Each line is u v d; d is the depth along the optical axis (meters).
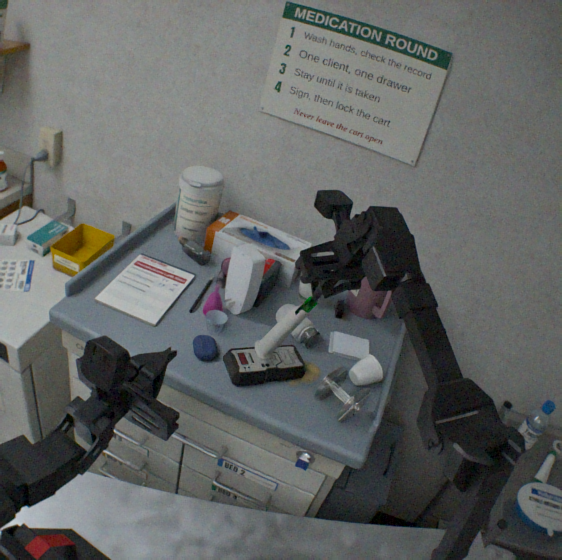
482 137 1.141
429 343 0.591
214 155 1.400
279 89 1.246
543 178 1.130
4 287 1.283
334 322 1.202
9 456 0.467
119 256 1.201
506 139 1.122
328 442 0.907
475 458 0.478
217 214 1.343
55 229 1.490
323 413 0.961
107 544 0.717
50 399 1.368
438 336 0.603
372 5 1.077
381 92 1.168
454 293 1.354
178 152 1.431
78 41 1.358
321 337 1.146
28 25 1.380
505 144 1.128
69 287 1.030
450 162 1.198
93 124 1.479
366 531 0.859
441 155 1.198
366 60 1.142
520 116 1.084
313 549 0.808
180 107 1.363
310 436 0.910
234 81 1.279
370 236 0.665
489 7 0.987
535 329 1.317
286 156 1.334
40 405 1.319
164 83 1.342
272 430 0.927
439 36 1.062
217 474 1.061
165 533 0.766
